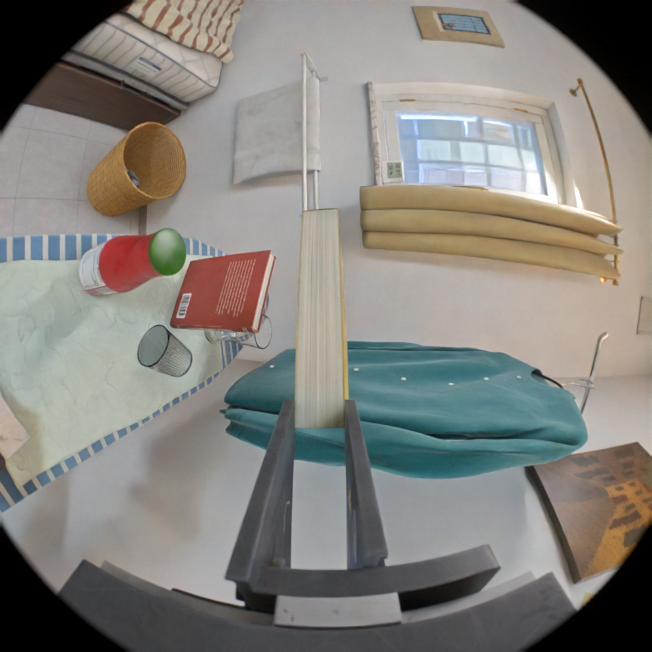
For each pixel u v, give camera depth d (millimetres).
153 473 371
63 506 215
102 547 183
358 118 702
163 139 799
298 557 247
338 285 123
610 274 443
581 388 570
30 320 192
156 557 205
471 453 234
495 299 715
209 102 832
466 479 360
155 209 1040
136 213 1063
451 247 624
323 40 627
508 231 536
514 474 339
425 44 529
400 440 265
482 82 522
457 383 451
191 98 765
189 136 900
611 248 415
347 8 537
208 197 936
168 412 601
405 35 535
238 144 753
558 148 540
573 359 650
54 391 226
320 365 110
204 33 495
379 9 506
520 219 544
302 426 102
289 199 843
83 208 750
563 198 596
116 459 381
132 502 289
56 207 611
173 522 274
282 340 970
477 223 558
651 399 359
